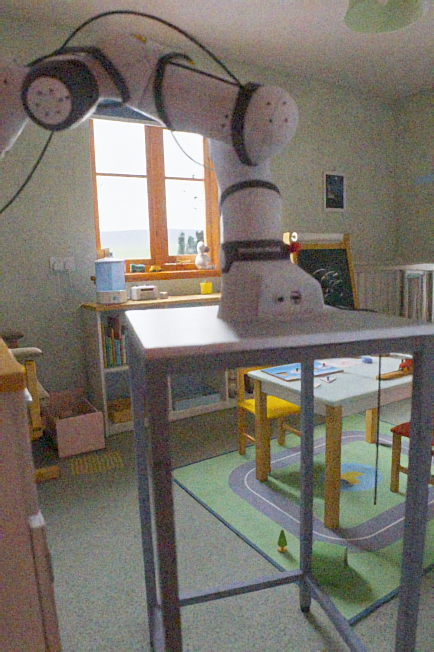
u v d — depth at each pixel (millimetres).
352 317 792
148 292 2747
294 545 1527
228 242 793
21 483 585
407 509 749
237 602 1278
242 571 1412
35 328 2641
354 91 3696
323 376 1826
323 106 3545
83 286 2757
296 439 2441
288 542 1546
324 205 3639
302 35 2756
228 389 3046
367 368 1926
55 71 647
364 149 3825
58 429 2280
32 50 2447
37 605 613
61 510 1804
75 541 1594
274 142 701
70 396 2720
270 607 1253
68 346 2752
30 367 1935
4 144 770
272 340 623
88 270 2761
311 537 1192
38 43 2458
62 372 2751
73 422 2316
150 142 3048
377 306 4020
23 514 590
